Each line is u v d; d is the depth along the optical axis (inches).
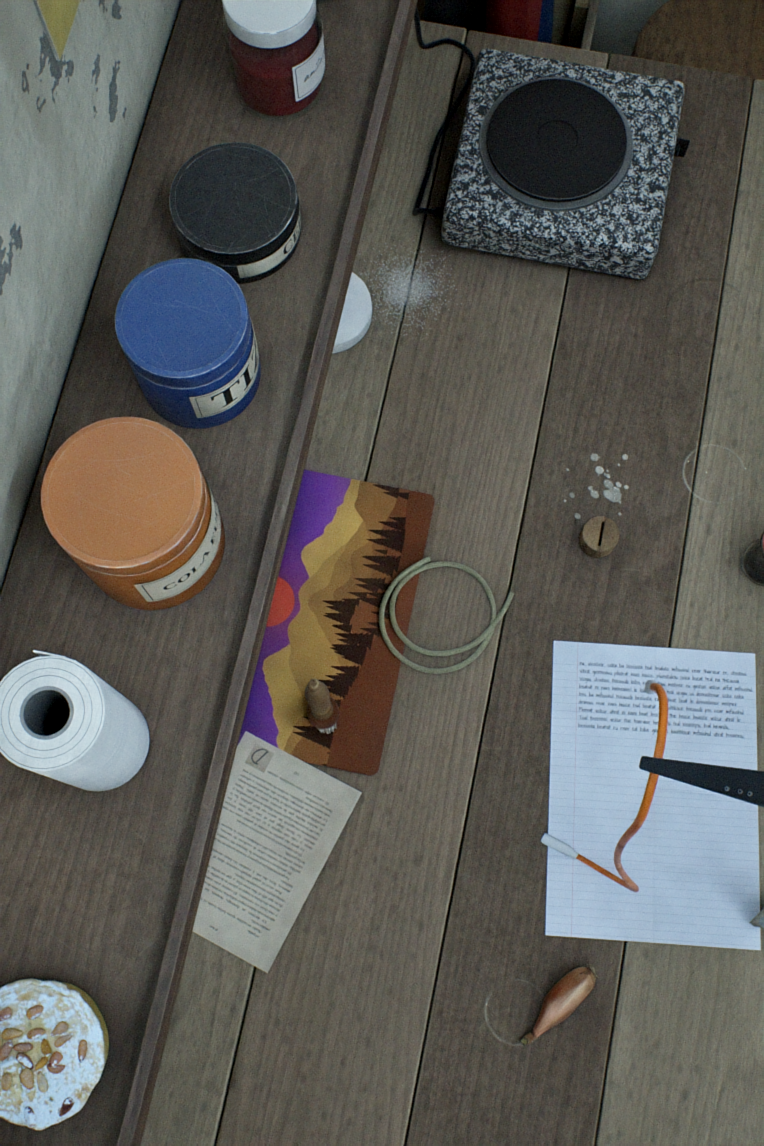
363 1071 44.86
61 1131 27.16
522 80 53.03
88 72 29.79
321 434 51.79
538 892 46.56
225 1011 45.47
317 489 51.01
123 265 33.10
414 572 49.75
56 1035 26.43
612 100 52.54
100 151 31.72
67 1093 26.22
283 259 32.65
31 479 31.53
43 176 28.32
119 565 26.51
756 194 54.81
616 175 51.46
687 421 51.82
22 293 28.48
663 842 47.00
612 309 53.30
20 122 26.47
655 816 47.27
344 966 45.87
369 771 47.77
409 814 47.40
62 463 27.22
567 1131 44.25
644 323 53.10
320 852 46.89
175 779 29.28
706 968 45.75
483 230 51.70
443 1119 44.39
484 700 48.61
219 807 29.40
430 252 54.14
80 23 28.68
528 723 48.34
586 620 49.47
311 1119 44.42
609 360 52.63
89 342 32.48
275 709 48.47
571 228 51.02
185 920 27.69
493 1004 45.46
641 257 51.15
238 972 45.84
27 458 30.95
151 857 28.79
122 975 28.06
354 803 47.37
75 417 31.89
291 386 32.08
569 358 52.67
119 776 28.25
